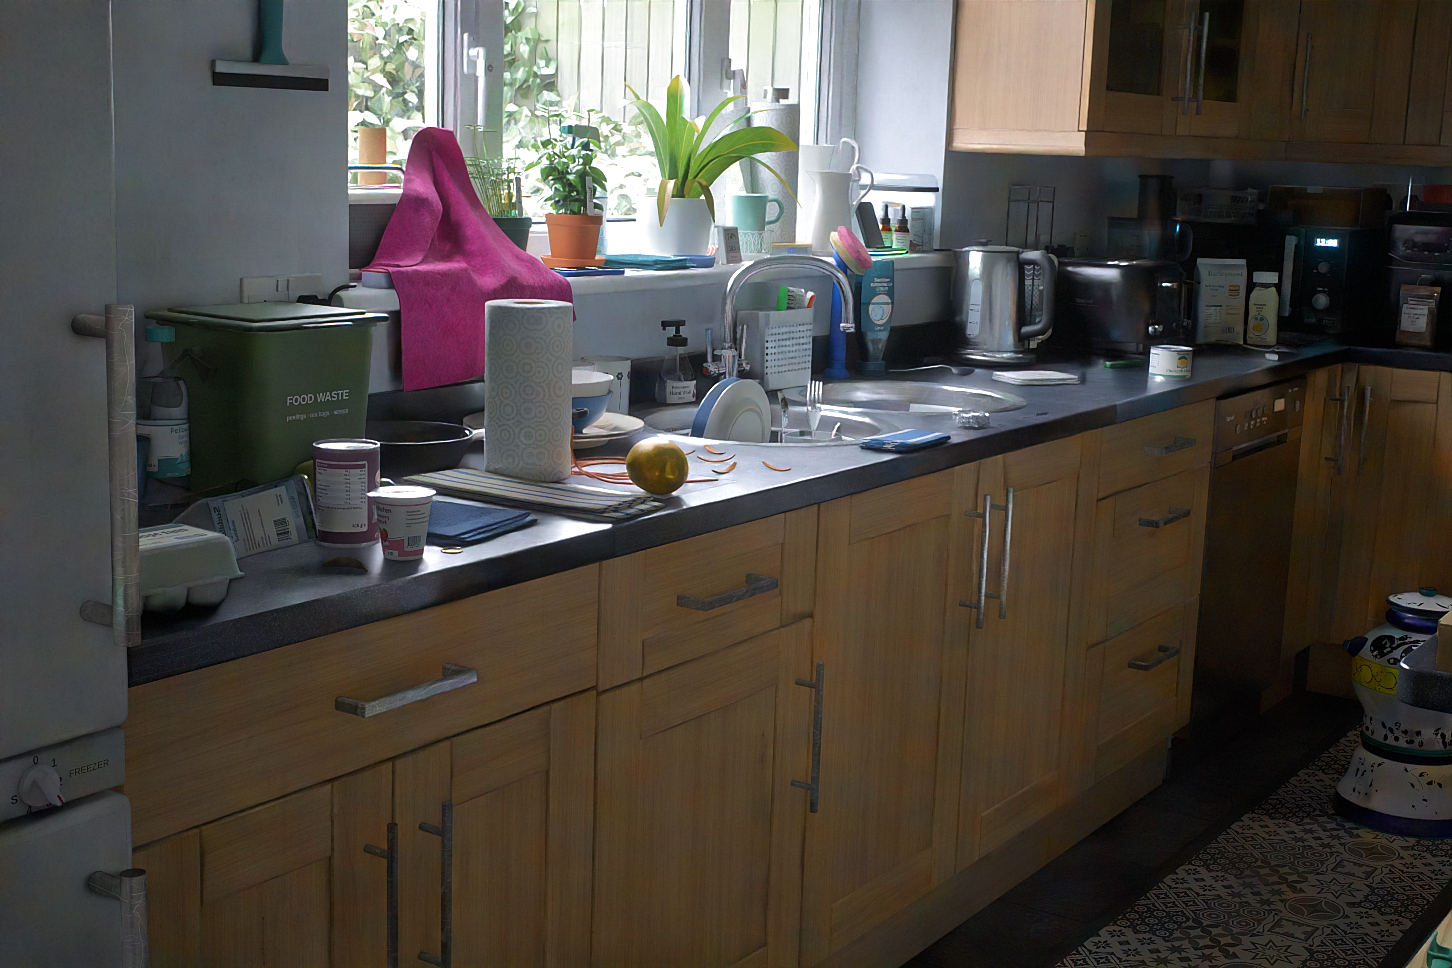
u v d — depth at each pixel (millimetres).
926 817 3090
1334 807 4017
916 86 4113
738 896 2629
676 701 2428
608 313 3187
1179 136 4407
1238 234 4983
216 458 2276
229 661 1789
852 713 2834
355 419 2354
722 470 2624
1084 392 3610
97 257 1546
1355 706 4793
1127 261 4341
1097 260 4372
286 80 2512
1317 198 5165
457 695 2069
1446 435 4581
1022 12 3970
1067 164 4629
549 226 3245
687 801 2489
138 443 2160
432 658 2027
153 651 1686
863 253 3637
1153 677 3885
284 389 2251
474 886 2144
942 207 4122
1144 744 3880
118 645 1551
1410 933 3393
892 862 3009
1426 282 4743
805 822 2751
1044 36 3949
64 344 1531
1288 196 5160
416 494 2014
